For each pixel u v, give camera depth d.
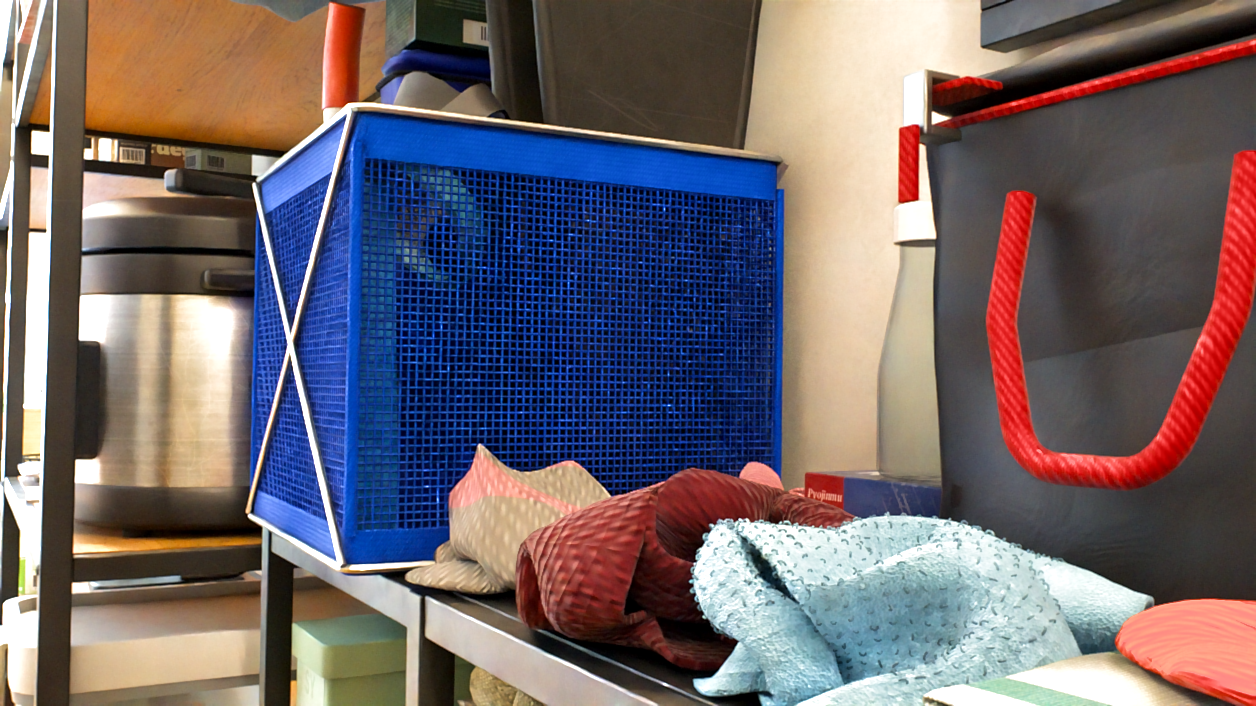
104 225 0.970
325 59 0.820
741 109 0.709
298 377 0.666
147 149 1.677
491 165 0.614
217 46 1.183
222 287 0.944
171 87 1.353
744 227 0.689
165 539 0.955
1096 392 0.385
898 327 0.640
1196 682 0.243
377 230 0.586
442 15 0.774
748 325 0.689
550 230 0.716
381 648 0.738
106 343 0.968
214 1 1.042
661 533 0.508
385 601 0.581
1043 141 0.404
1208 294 0.353
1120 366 0.378
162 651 0.910
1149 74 0.363
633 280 0.667
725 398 0.680
